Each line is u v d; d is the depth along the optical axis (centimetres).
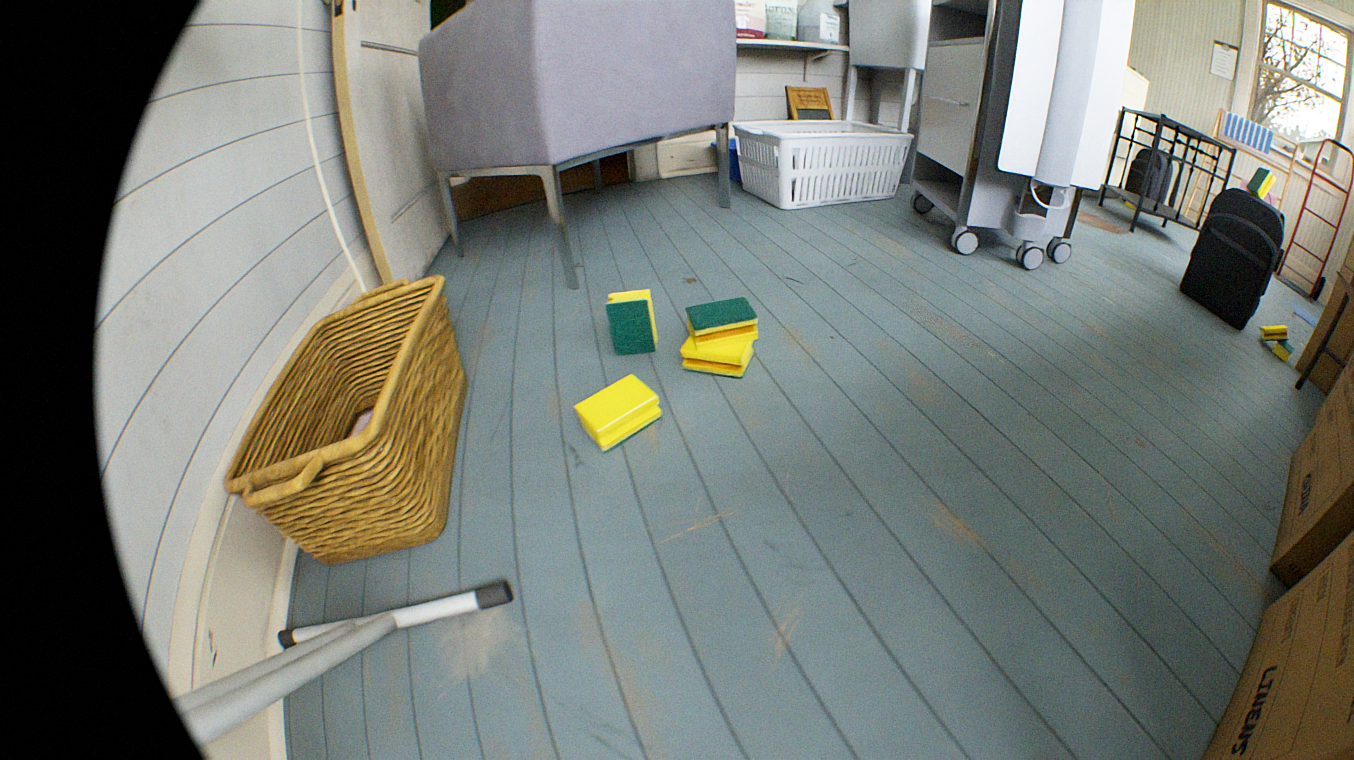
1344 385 40.5
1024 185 99.0
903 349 77.0
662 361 70.7
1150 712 27.4
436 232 110.0
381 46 54.8
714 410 62.3
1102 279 115.3
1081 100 78.4
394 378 33.7
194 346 15.5
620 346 70.2
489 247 114.2
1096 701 29.9
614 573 41.1
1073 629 36.9
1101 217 187.5
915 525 48.5
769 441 58.1
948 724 30.4
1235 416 65.9
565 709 28.6
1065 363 76.8
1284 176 171.6
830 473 54.3
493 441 53.6
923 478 54.2
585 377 66.4
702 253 106.9
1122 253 141.7
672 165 174.5
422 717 22.8
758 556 44.6
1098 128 84.2
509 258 106.1
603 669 32.6
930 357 75.5
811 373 70.2
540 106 62.8
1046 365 75.8
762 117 182.3
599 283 92.8
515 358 69.3
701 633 37.1
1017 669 34.2
